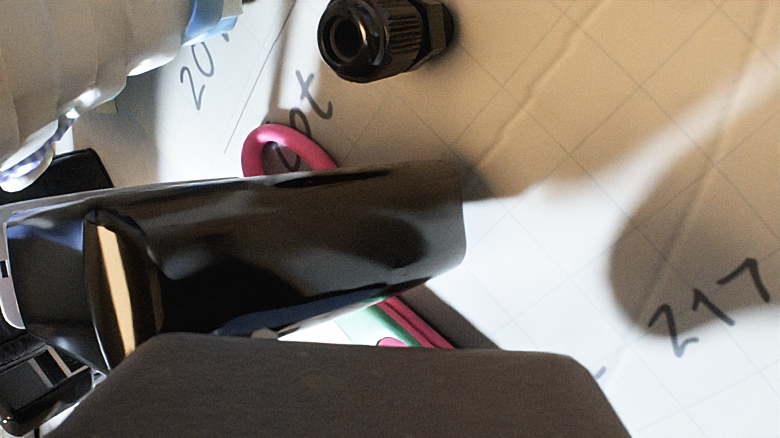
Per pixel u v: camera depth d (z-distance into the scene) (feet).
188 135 0.615
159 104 0.629
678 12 0.283
